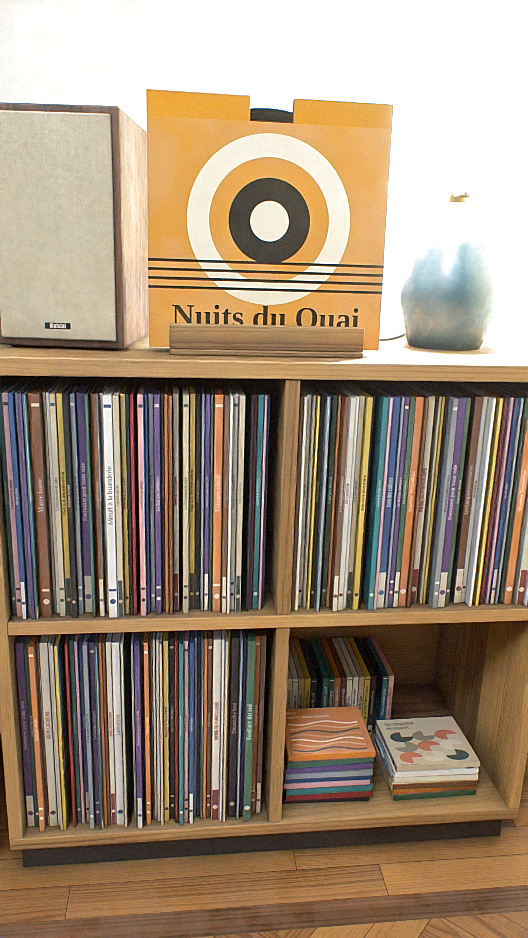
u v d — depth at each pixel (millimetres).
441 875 1153
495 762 1232
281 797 1130
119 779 1104
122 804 1117
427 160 999
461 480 1033
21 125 897
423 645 1503
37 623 1001
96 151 903
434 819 1174
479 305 1081
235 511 1011
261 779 1144
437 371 967
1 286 950
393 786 1189
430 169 997
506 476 1043
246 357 963
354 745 1183
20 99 1168
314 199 955
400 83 1052
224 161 931
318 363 946
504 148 980
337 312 993
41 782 1085
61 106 895
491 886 1136
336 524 1025
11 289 951
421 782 1195
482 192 1200
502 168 982
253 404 967
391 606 1075
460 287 1069
